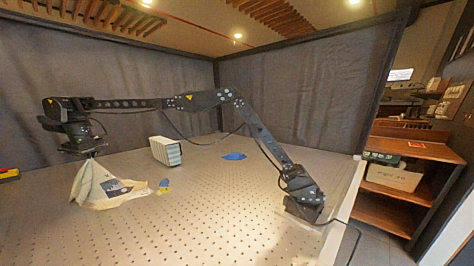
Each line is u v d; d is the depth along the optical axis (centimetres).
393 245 113.1
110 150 109.5
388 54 74.8
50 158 89.0
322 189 64.0
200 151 113.0
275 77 119.7
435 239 90.3
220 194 61.3
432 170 123.3
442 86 166.5
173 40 327.5
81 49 87.0
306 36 94.2
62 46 82.5
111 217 49.8
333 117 102.8
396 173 107.8
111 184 57.6
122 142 112.2
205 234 43.1
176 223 47.1
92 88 94.4
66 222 47.9
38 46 76.7
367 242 115.6
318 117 108.6
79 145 47.4
